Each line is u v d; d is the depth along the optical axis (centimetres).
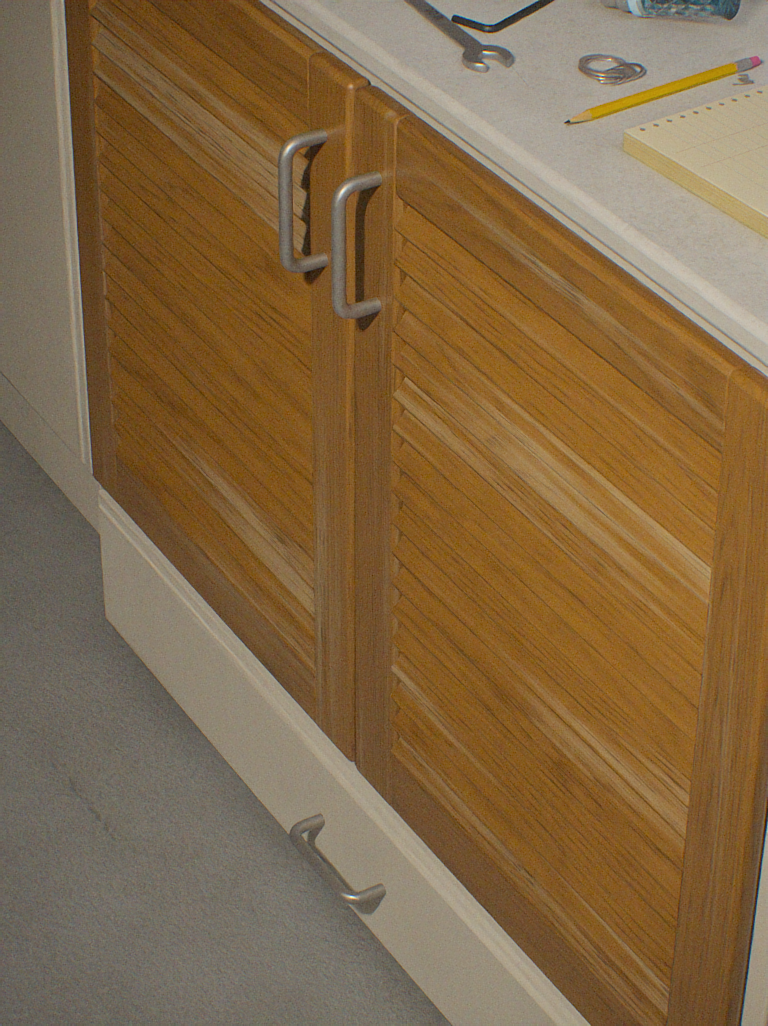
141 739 238.4
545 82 166.2
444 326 173.8
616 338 155.1
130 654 248.5
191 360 213.7
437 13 173.6
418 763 197.6
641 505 158.0
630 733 168.1
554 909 184.8
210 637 226.0
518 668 178.4
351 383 188.3
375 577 193.6
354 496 193.7
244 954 215.9
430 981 206.4
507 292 166.0
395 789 201.6
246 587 216.2
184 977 213.7
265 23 183.4
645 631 163.3
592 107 161.8
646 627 163.3
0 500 269.1
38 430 271.3
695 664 158.0
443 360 175.3
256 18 184.3
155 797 231.9
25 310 258.1
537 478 168.8
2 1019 209.4
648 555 160.6
